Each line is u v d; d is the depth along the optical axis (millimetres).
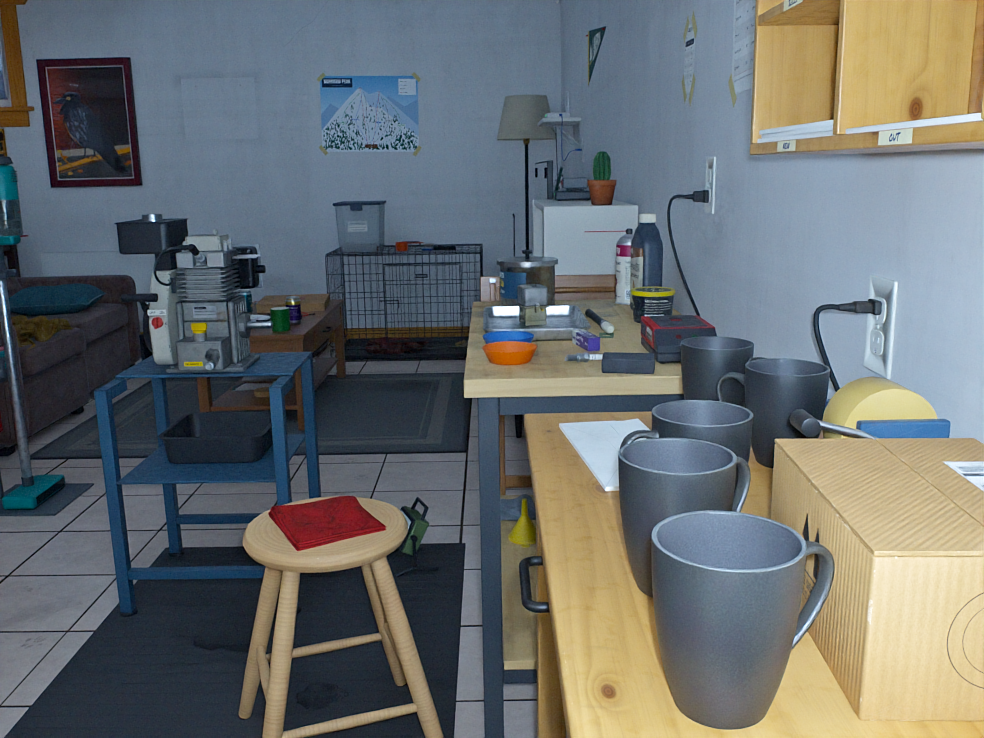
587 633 639
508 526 2223
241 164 5629
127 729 1778
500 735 1640
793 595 500
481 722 1791
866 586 519
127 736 1755
